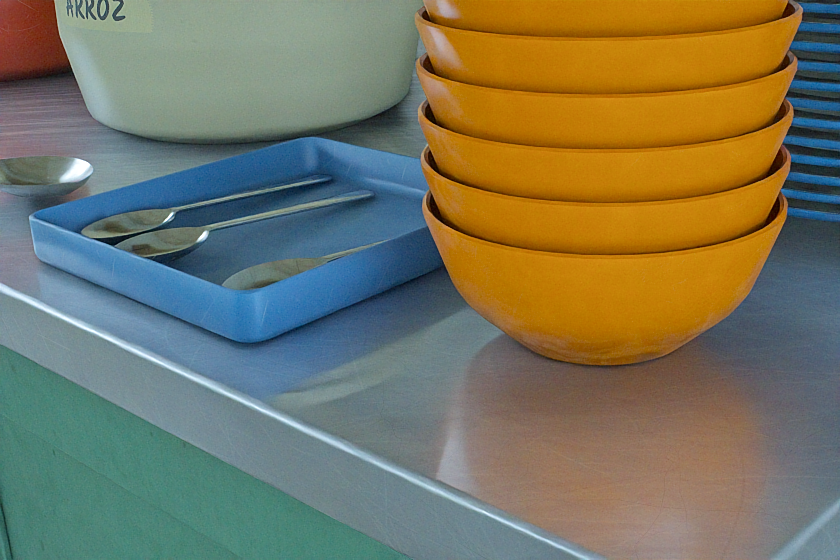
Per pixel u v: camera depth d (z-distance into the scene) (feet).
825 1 2.118
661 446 1.454
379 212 2.351
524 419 1.534
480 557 1.369
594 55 1.383
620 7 1.365
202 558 1.979
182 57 2.761
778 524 1.284
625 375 1.644
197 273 2.064
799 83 2.026
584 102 1.406
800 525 1.280
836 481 1.361
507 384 1.632
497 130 1.487
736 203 1.490
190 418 1.739
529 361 1.699
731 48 1.405
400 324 1.843
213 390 1.673
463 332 1.805
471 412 1.558
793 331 1.760
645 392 1.593
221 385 1.667
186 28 2.729
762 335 1.751
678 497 1.344
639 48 1.372
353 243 2.181
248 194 2.395
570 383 1.627
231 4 2.708
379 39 2.920
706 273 1.510
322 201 2.351
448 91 1.514
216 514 1.862
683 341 1.633
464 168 1.550
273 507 1.738
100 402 2.029
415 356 1.730
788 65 1.538
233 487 1.801
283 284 1.783
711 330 1.775
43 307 1.980
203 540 1.958
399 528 1.462
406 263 1.978
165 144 2.979
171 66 2.779
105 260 1.986
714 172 1.469
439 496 1.389
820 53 2.098
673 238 1.485
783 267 2.009
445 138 1.549
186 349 1.785
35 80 3.858
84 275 2.055
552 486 1.377
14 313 2.058
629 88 1.409
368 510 1.496
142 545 2.123
